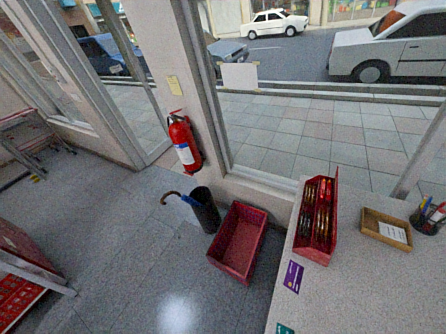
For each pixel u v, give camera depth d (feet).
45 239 6.143
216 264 3.971
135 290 4.577
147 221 6.121
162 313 4.141
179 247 5.274
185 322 3.963
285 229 4.953
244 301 4.100
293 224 2.545
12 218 7.117
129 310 4.274
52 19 5.050
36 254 4.958
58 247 5.836
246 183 4.680
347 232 2.359
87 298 4.592
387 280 1.926
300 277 2.052
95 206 6.985
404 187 2.866
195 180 7.310
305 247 2.056
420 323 1.656
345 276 2.004
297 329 1.738
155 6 2.778
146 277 4.777
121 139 7.271
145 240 5.595
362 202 2.654
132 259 5.197
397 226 2.321
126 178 8.016
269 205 4.613
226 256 4.534
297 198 2.862
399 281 1.906
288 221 4.638
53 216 6.894
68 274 5.125
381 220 2.408
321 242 2.099
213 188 5.546
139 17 3.043
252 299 4.106
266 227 4.923
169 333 3.861
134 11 3.019
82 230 6.212
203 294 4.311
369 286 1.909
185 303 4.225
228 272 3.847
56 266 5.356
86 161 9.553
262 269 4.539
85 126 8.753
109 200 7.126
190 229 5.668
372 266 2.039
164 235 5.634
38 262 4.545
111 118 6.817
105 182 8.008
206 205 4.684
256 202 4.829
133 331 3.969
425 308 1.726
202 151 4.594
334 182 2.555
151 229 5.863
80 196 7.539
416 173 2.651
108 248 5.563
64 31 5.187
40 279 3.967
